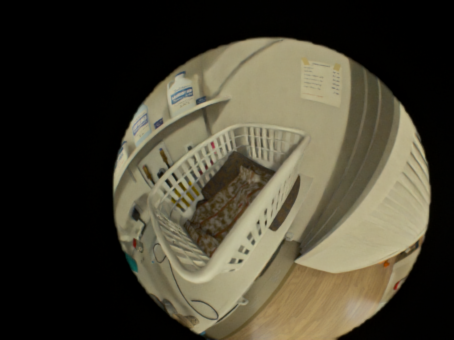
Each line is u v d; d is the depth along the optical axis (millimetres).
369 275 745
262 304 749
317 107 287
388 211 174
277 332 439
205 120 567
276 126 393
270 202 252
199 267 156
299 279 935
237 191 442
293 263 1057
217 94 393
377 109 126
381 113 105
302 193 476
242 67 224
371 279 687
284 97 312
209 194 445
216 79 300
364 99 151
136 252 191
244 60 183
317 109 293
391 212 169
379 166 143
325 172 471
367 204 198
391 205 157
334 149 373
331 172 453
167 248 118
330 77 159
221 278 269
